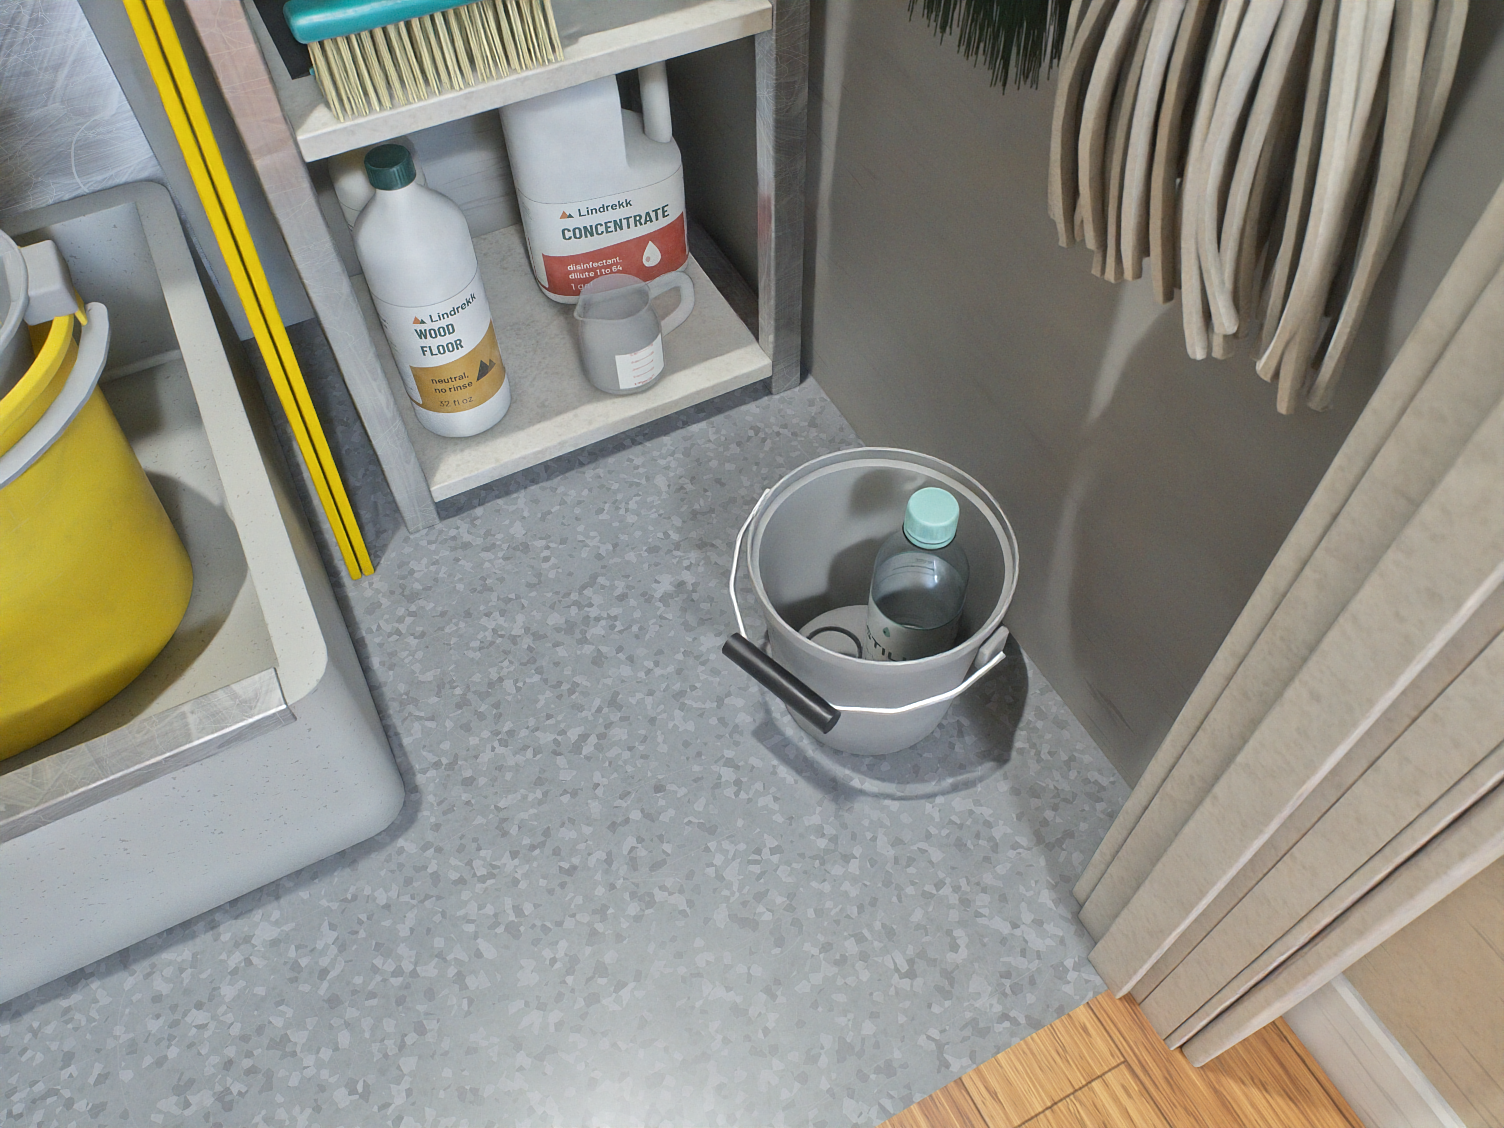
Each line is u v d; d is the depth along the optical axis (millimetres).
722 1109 708
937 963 759
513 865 802
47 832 635
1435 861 450
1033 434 765
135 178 945
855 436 1038
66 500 715
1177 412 622
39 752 807
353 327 796
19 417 659
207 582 894
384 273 834
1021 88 635
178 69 619
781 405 1062
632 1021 739
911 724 806
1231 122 375
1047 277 682
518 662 900
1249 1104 706
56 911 696
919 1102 709
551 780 840
